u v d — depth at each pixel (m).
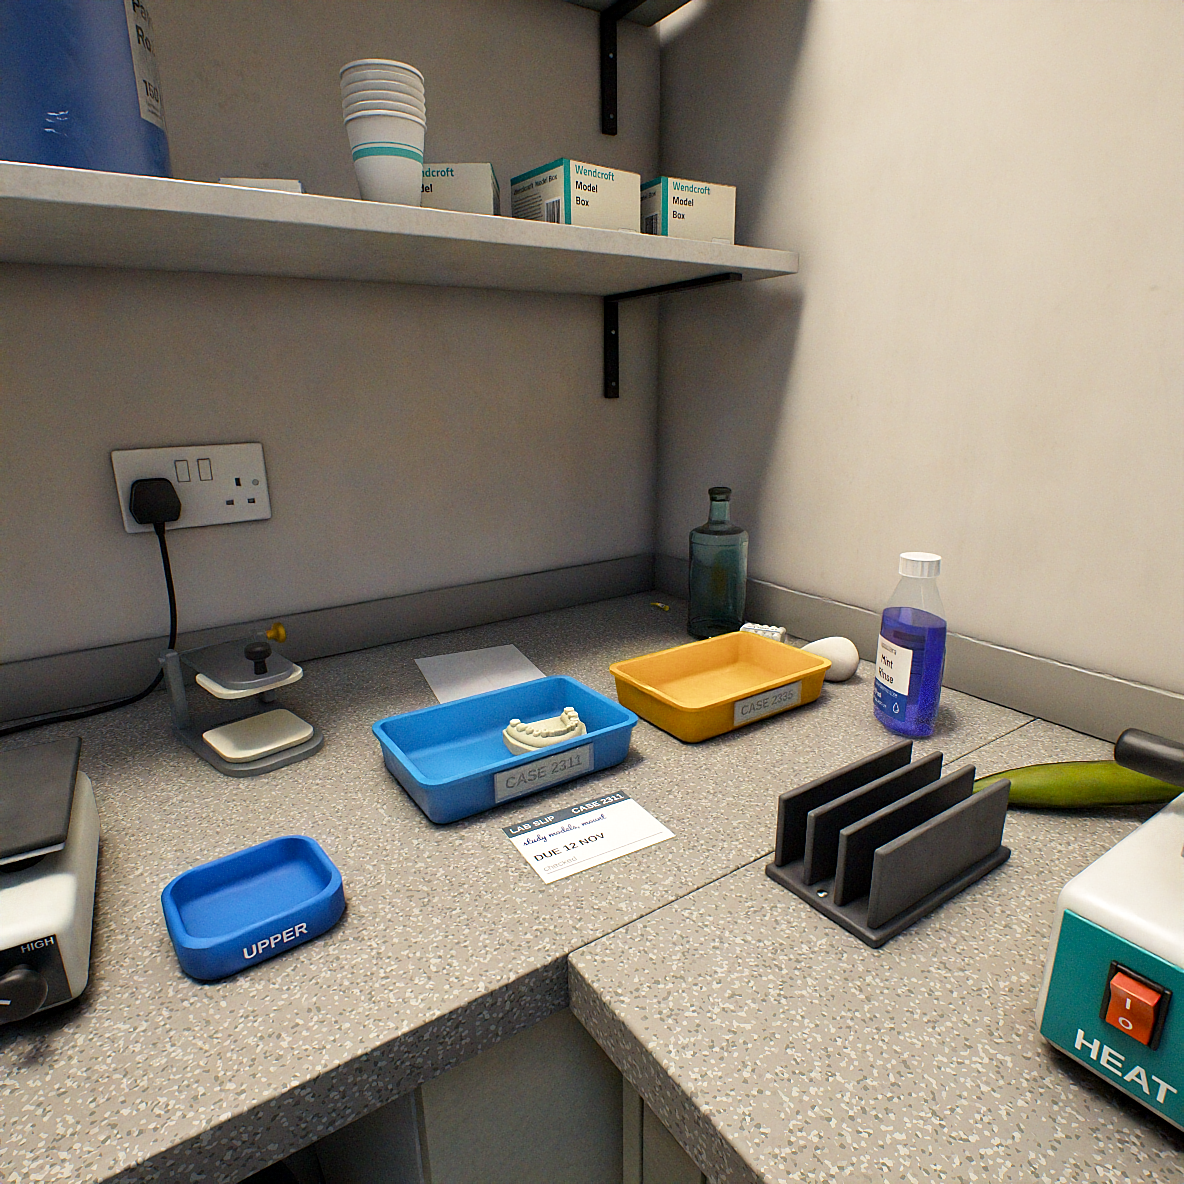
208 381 0.784
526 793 0.584
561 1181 0.531
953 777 0.491
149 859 0.518
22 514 0.720
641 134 1.004
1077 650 0.680
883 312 0.786
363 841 0.535
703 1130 0.334
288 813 0.572
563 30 0.912
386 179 0.633
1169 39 0.550
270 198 0.538
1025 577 0.708
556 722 0.684
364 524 0.912
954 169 0.699
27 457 0.713
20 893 0.388
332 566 0.901
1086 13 0.590
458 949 0.430
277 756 0.646
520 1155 0.501
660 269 0.801
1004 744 0.659
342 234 0.591
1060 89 0.615
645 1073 0.370
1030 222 0.652
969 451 0.733
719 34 0.904
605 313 1.029
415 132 0.634
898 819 0.461
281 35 0.751
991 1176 0.299
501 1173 0.494
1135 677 0.643
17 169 0.458
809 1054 0.357
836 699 0.761
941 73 0.693
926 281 0.741
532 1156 0.508
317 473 0.867
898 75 0.728
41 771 0.469
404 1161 0.514
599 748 0.613
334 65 0.783
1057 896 0.463
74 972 0.379
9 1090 0.344
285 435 0.839
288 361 0.823
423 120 0.644
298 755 0.652
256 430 0.821
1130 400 0.612
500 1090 0.477
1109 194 0.599
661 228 0.807
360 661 0.894
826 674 0.799
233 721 0.717
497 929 0.445
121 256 0.659
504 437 0.991
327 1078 0.355
